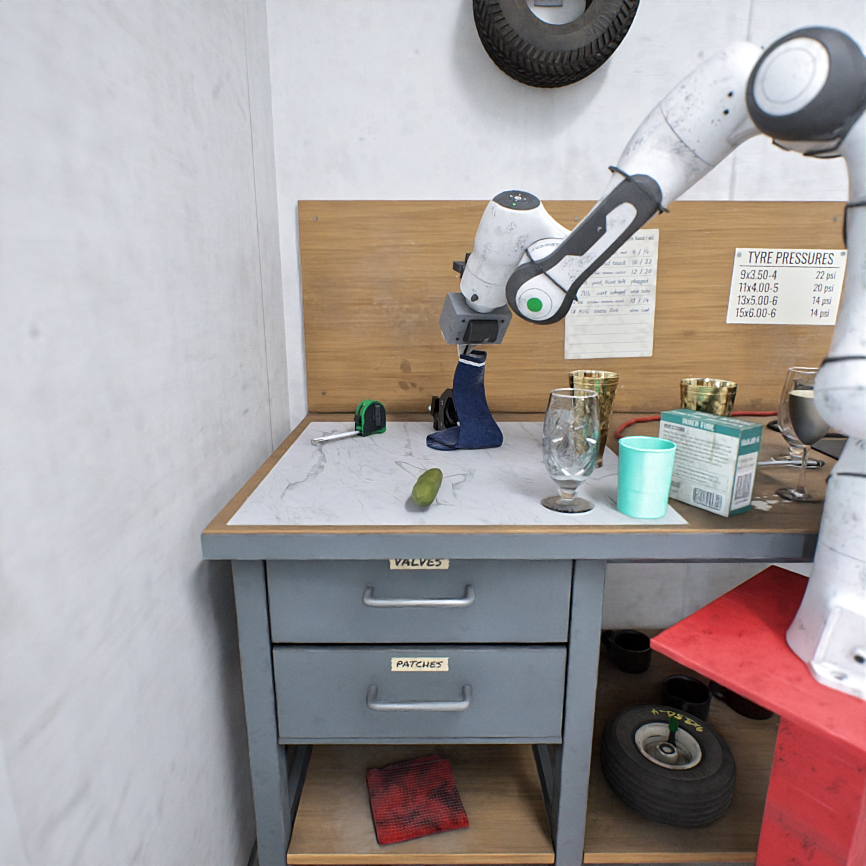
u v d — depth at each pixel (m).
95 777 0.627
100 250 0.638
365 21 1.293
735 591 0.881
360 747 1.197
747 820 1.034
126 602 0.693
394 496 0.909
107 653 0.652
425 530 0.792
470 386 1.163
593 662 0.886
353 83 1.323
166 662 0.798
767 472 1.026
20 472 0.513
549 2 1.281
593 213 0.798
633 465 0.810
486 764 1.156
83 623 0.606
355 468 1.044
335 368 1.456
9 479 0.500
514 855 0.975
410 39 1.302
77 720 0.595
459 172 1.369
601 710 1.301
